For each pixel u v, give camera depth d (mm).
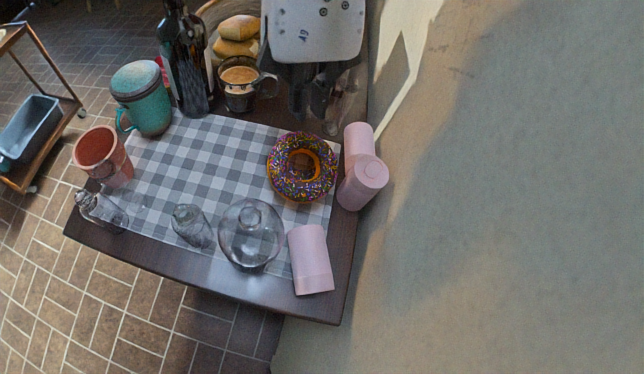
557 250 78
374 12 626
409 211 261
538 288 84
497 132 139
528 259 96
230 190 405
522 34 108
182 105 427
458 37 195
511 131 124
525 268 97
